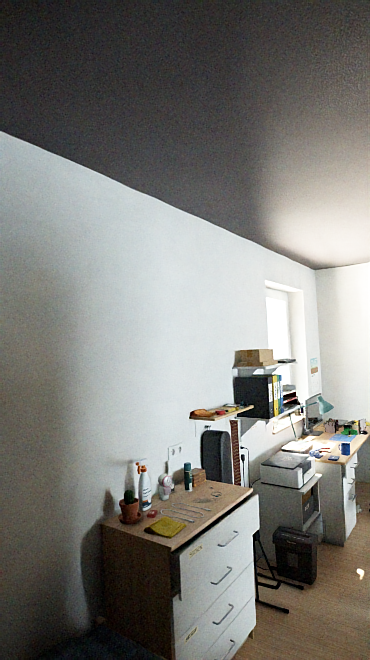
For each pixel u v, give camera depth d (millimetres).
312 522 3299
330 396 4961
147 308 2290
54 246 1777
